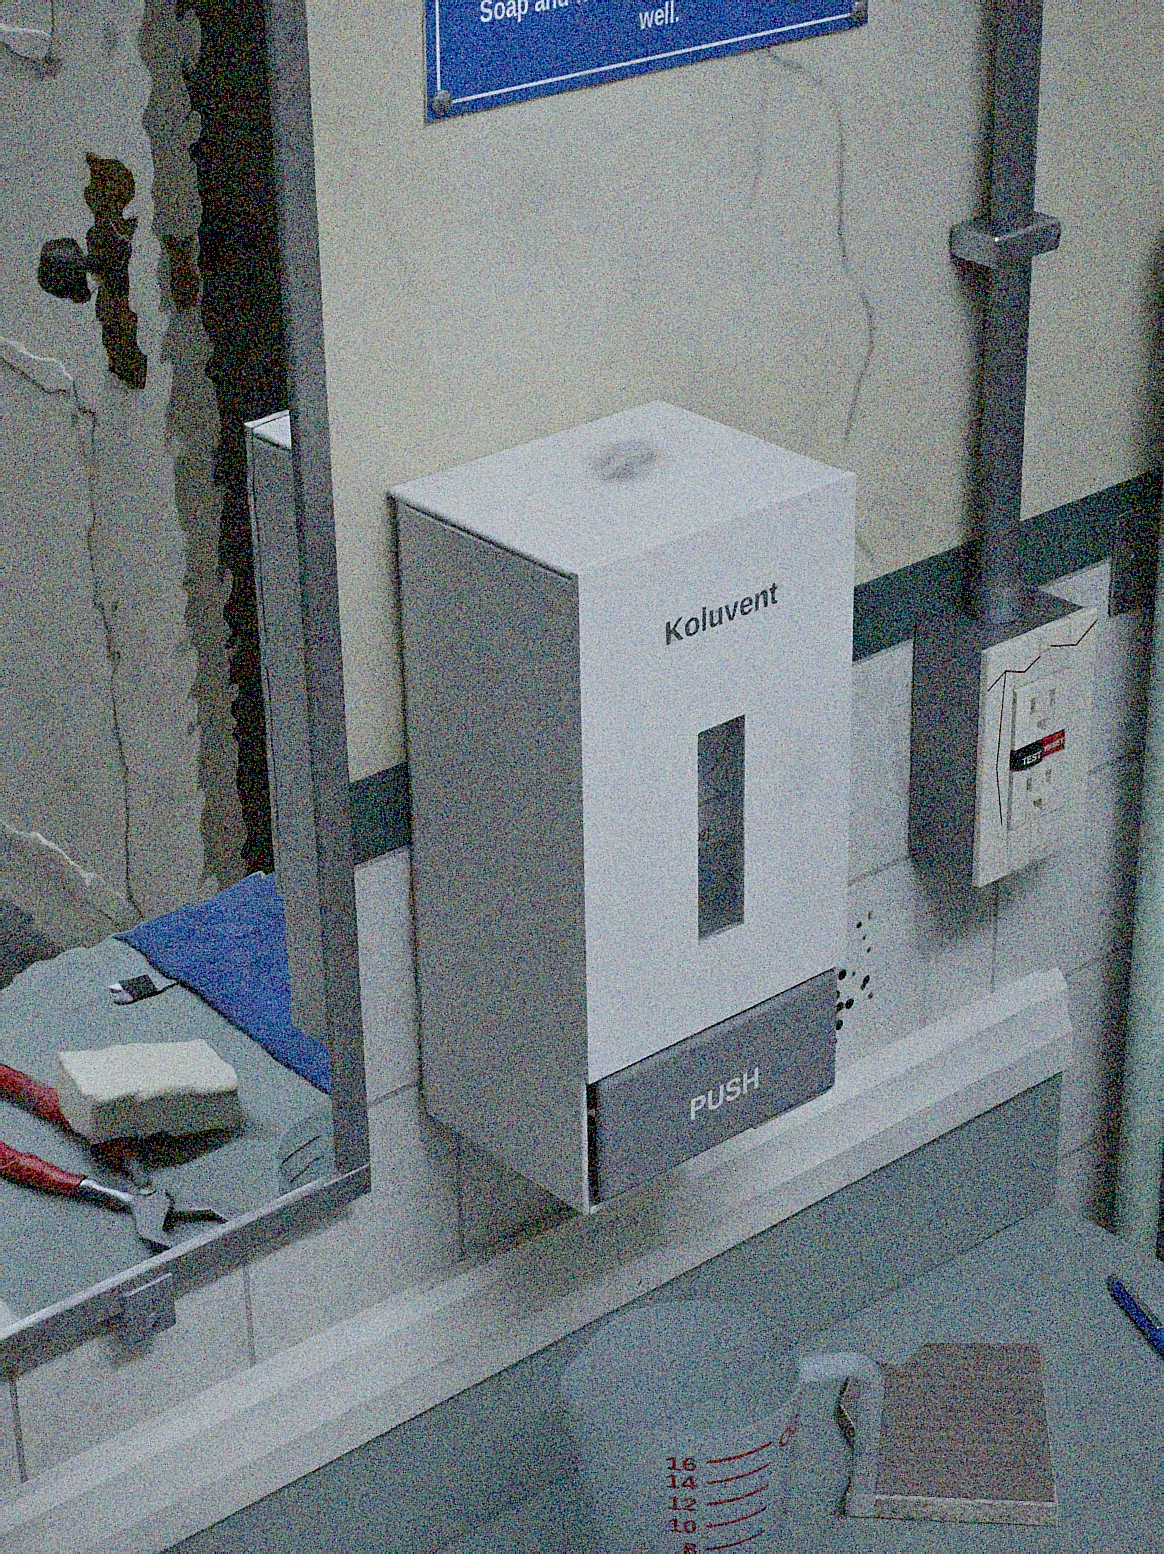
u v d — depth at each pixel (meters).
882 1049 1.552
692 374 1.321
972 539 1.470
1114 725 1.587
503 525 1.200
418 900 1.306
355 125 1.169
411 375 1.225
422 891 1.301
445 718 1.251
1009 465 1.430
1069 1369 1.536
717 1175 1.472
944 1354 1.527
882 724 1.472
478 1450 1.427
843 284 1.360
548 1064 1.271
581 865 1.213
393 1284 1.386
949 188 1.383
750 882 1.277
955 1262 1.612
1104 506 1.523
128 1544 1.300
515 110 1.215
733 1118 1.316
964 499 1.457
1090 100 1.422
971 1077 1.568
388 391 1.220
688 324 1.310
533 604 1.185
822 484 1.228
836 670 1.268
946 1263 1.612
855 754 1.467
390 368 1.217
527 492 1.227
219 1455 1.322
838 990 1.516
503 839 1.247
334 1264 1.359
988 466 1.433
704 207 1.294
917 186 1.370
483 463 1.253
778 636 1.239
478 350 1.242
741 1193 1.484
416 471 1.242
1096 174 1.442
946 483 1.445
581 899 1.220
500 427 1.263
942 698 1.463
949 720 1.464
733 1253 1.498
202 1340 1.323
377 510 1.236
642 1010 1.260
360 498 1.229
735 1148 1.478
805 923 1.307
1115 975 1.659
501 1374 1.420
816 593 1.245
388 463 1.232
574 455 1.258
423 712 1.261
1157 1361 1.541
